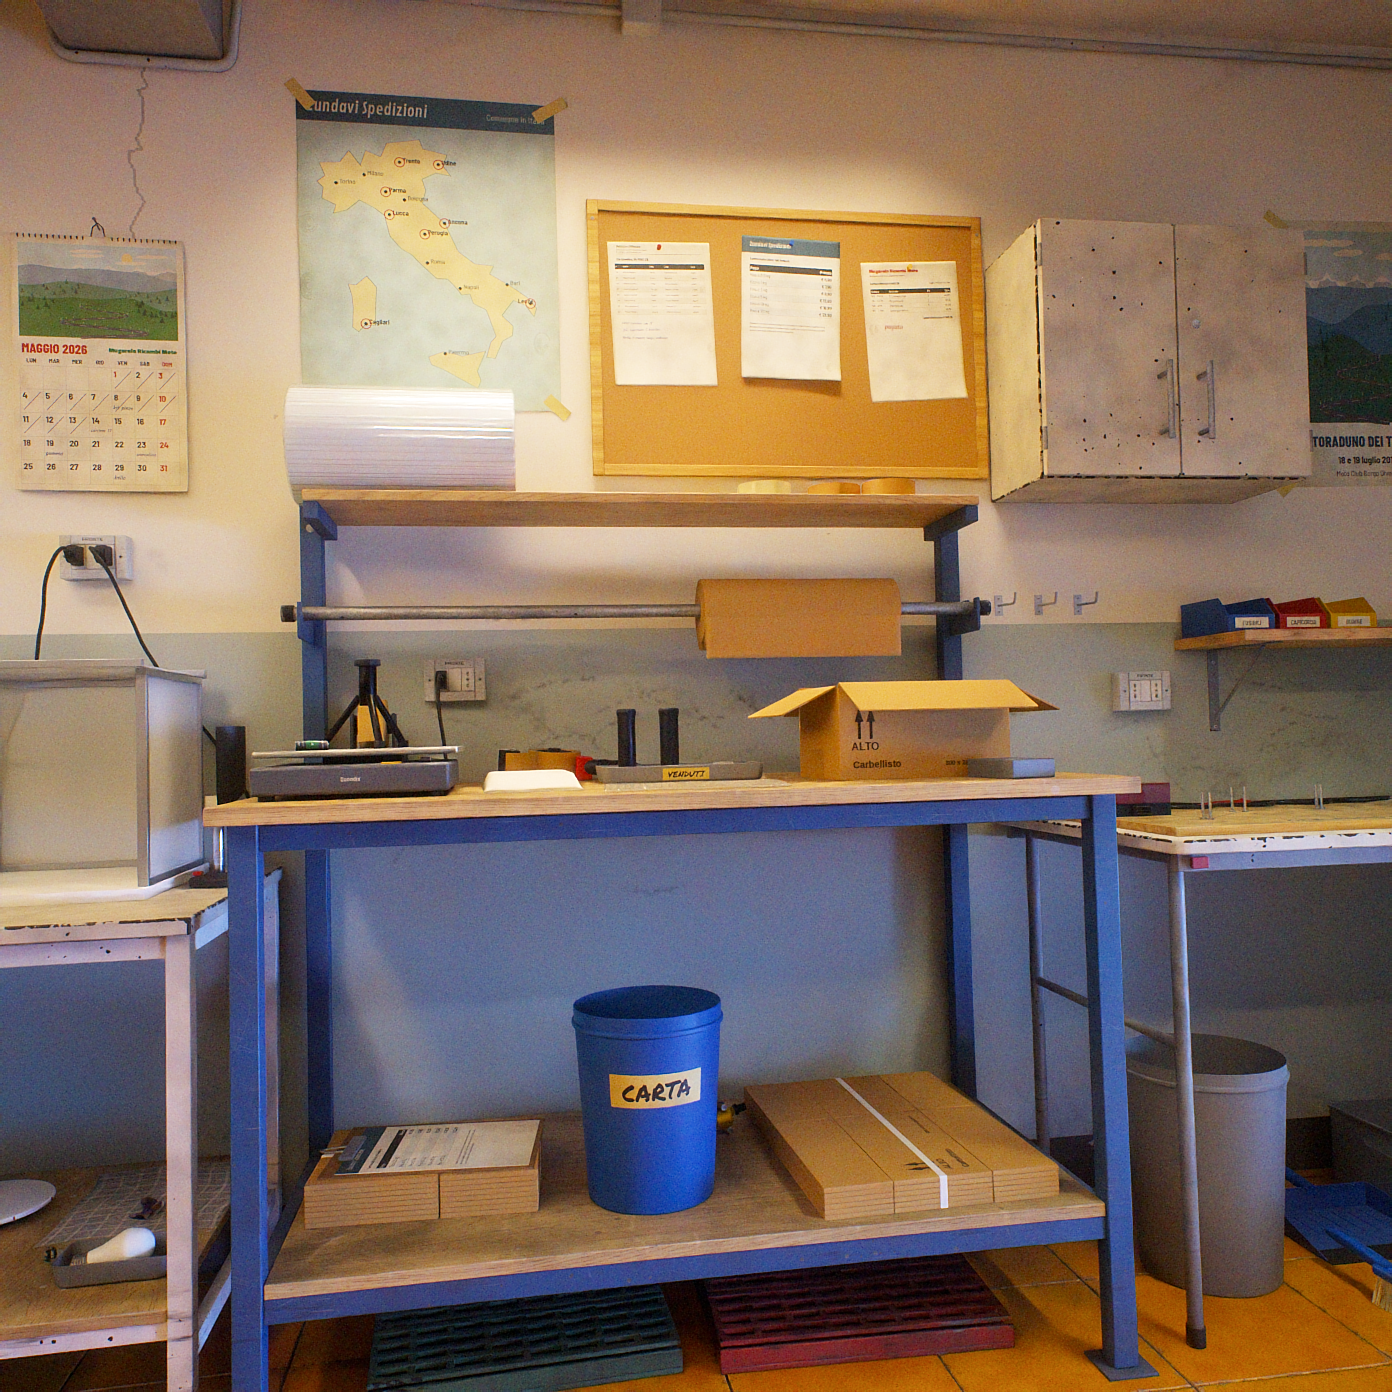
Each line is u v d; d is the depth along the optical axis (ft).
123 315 7.228
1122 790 5.765
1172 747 8.303
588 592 7.671
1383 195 8.711
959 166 8.183
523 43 7.718
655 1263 5.478
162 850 6.234
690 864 7.722
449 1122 7.308
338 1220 5.797
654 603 7.739
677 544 7.776
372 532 7.461
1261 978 8.355
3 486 7.122
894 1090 7.226
